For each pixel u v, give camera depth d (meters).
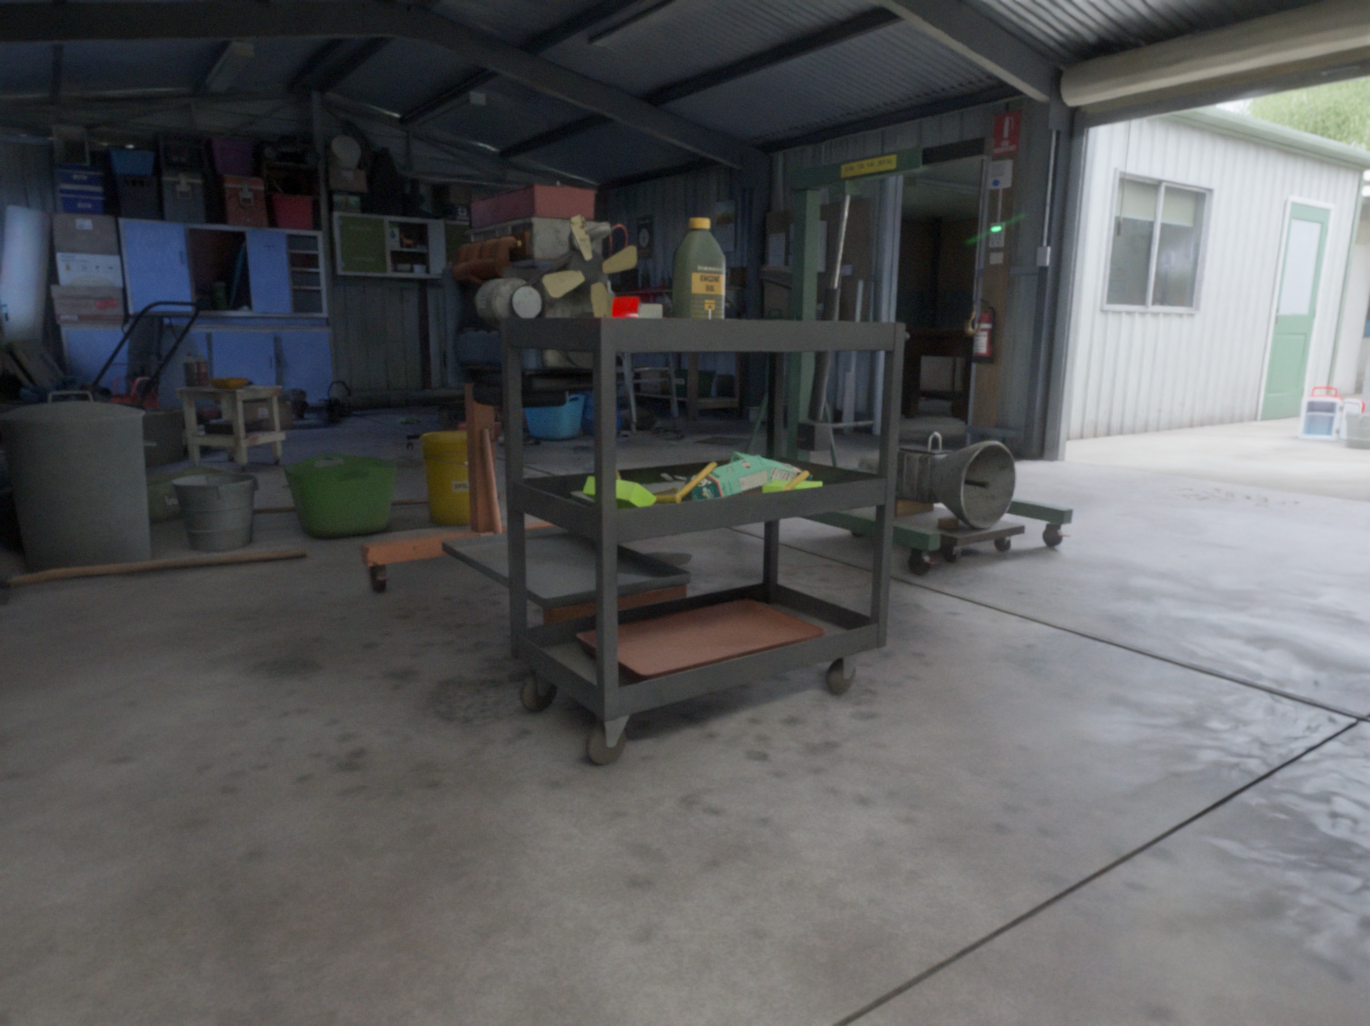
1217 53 4.674
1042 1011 1.135
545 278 2.217
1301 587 3.050
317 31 5.803
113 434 3.002
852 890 1.376
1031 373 5.903
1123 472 5.515
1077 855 1.474
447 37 6.259
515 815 1.576
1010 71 5.203
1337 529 3.965
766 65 6.114
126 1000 1.137
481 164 9.603
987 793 1.668
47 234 7.197
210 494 3.308
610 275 10.514
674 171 9.111
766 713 2.005
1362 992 1.174
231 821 1.547
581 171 9.964
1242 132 7.565
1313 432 7.480
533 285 2.322
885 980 1.186
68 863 1.422
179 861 1.431
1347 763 1.801
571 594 2.245
